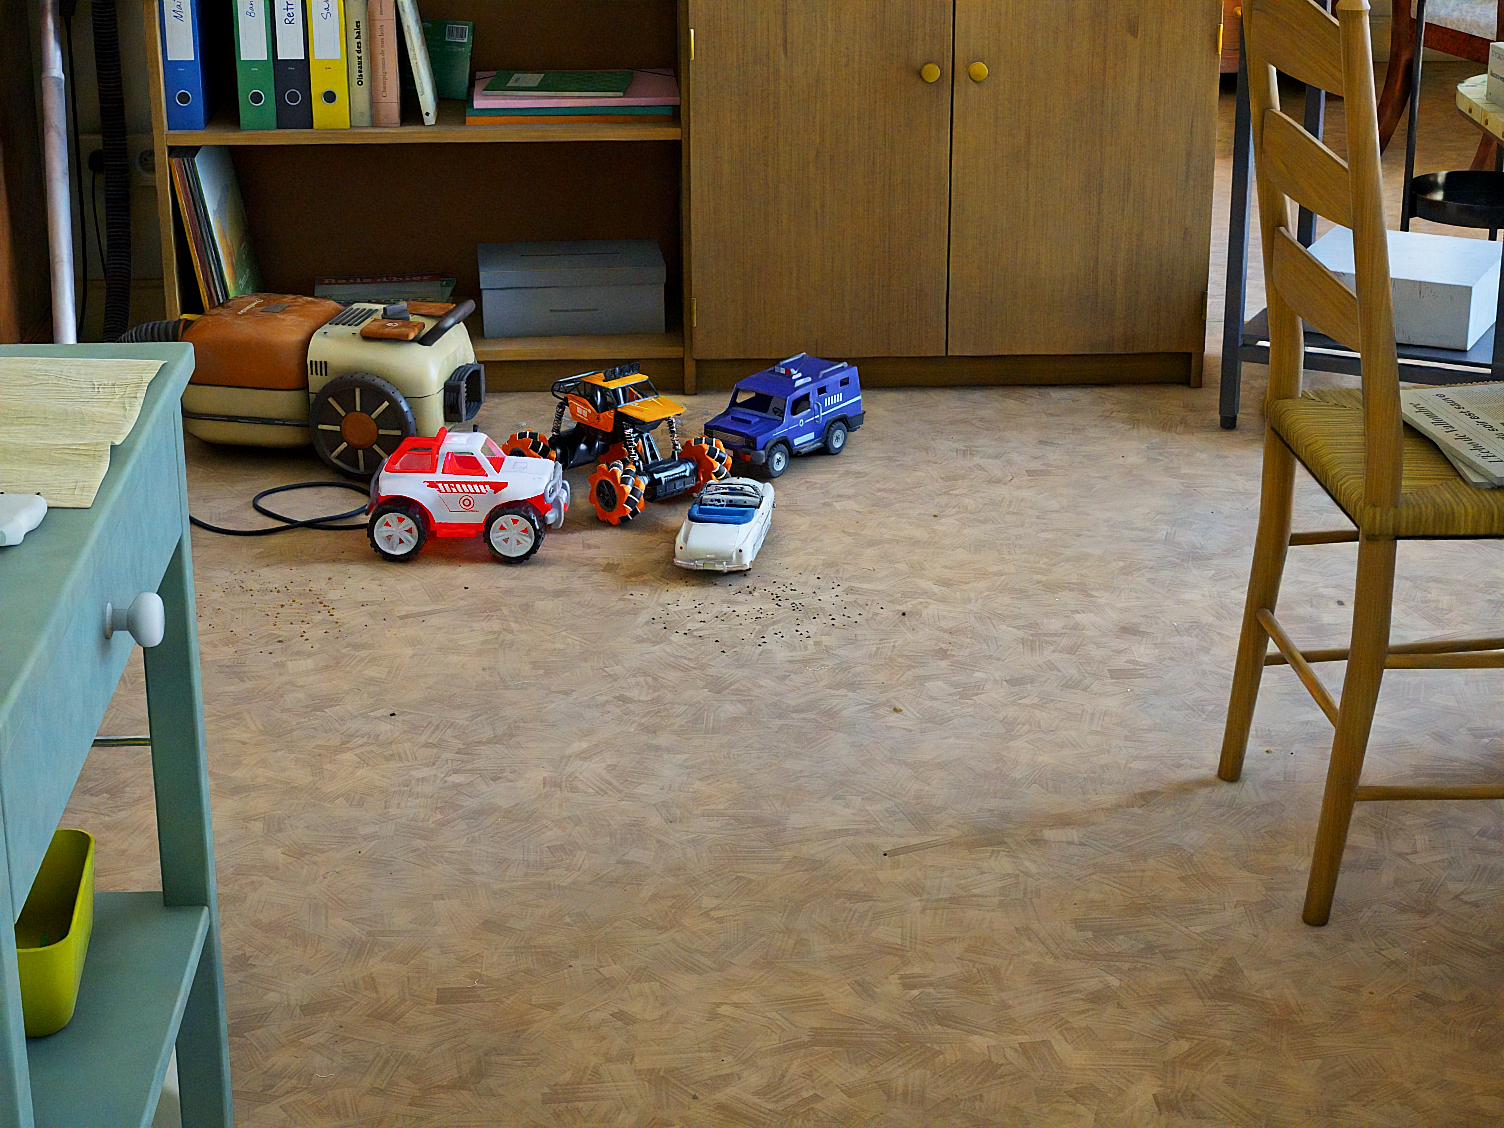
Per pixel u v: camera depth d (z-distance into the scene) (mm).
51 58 4380
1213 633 3651
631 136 4470
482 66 4750
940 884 2996
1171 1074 2636
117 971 1844
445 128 4471
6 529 1467
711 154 4464
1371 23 7250
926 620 3696
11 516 1478
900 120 4457
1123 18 4416
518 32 4733
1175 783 3228
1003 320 4575
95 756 3306
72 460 1596
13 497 1505
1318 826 2886
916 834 3108
